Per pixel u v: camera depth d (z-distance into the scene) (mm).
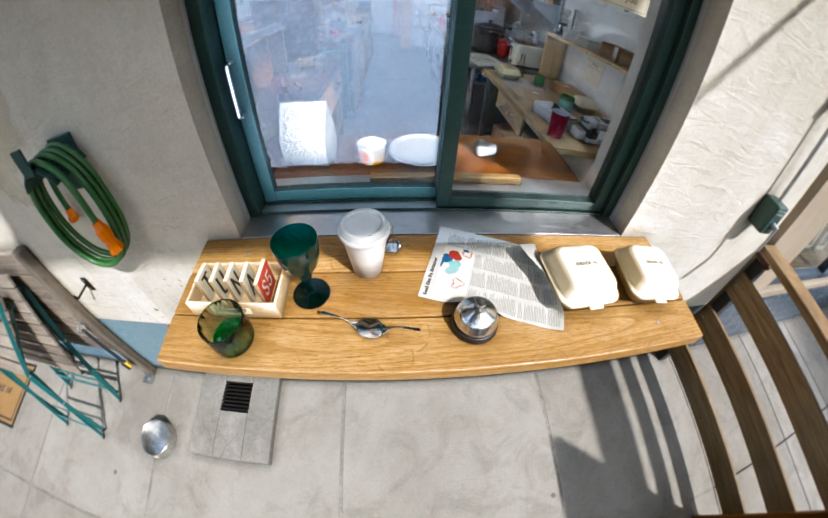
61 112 368
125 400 1211
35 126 366
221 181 589
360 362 509
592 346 534
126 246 607
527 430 1282
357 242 530
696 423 1109
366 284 617
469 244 699
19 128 352
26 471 774
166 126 458
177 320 536
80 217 578
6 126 335
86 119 399
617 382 1419
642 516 949
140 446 1075
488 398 1390
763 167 541
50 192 499
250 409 1256
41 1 208
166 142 482
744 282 925
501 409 1353
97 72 341
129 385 1270
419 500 1085
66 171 405
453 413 1342
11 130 347
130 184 537
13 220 530
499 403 1373
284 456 1170
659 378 1415
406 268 648
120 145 463
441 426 1301
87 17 264
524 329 559
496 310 537
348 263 652
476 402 1377
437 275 637
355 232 538
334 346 526
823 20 221
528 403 1369
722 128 478
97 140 440
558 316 572
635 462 1130
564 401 1368
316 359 508
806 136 437
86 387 1201
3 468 724
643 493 1022
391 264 654
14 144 373
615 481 1084
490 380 1451
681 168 574
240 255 657
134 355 1198
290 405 1328
